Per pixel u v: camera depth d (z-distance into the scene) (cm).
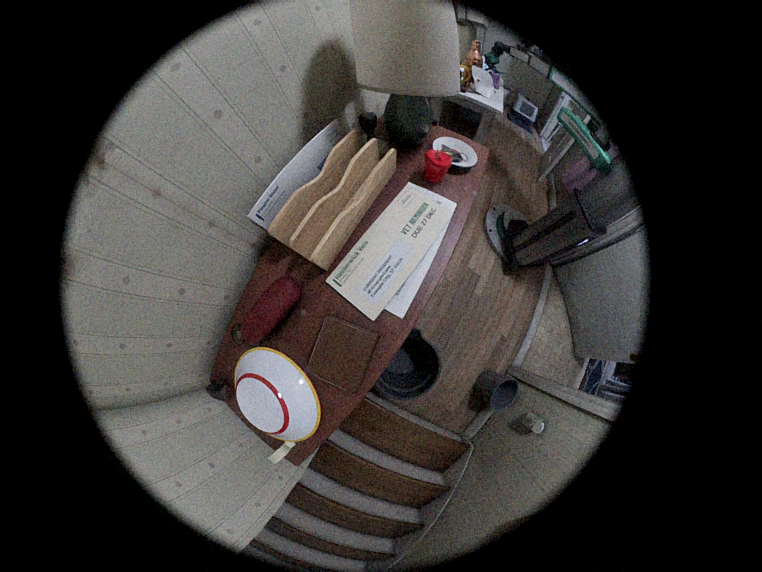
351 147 26.7
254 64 8.0
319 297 29.5
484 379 76.9
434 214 27.6
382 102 34.0
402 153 31.9
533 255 62.8
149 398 13.7
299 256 31.7
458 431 78.9
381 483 50.5
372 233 29.1
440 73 10.9
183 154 10.7
